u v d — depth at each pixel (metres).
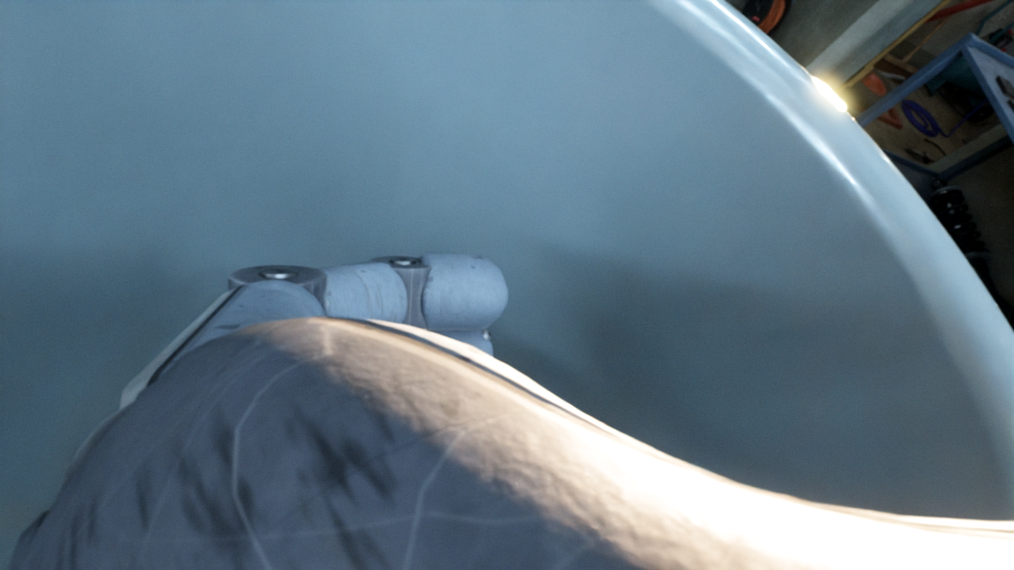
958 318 0.116
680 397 0.188
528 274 0.235
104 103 0.131
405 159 0.199
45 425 0.174
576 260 0.212
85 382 0.189
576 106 0.166
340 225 0.230
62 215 0.143
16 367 0.153
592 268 0.208
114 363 0.201
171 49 0.132
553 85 0.164
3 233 0.131
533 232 0.216
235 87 0.152
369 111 0.177
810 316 0.144
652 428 0.200
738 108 0.142
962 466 0.110
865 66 2.311
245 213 0.200
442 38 0.155
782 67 0.134
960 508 0.109
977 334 0.113
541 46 0.154
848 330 0.135
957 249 0.122
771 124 0.138
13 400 0.156
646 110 0.157
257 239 0.217
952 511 0.110
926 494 0.115
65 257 0.152
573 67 0.157
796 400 0.148
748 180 0.149
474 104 0.175
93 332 0.181
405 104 0.176
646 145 0.164
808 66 2.353
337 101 0.170
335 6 0.142
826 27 2.303
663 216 0.174
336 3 0.141
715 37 0.136
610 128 0.167
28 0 0.105
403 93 0.172
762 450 0.156
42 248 0.144
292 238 0.228
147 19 0.123
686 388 0.185
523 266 0.233
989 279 1.316
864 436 0.130
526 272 0.235
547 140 0.180
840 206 0.133
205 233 0.195
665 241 0.178
